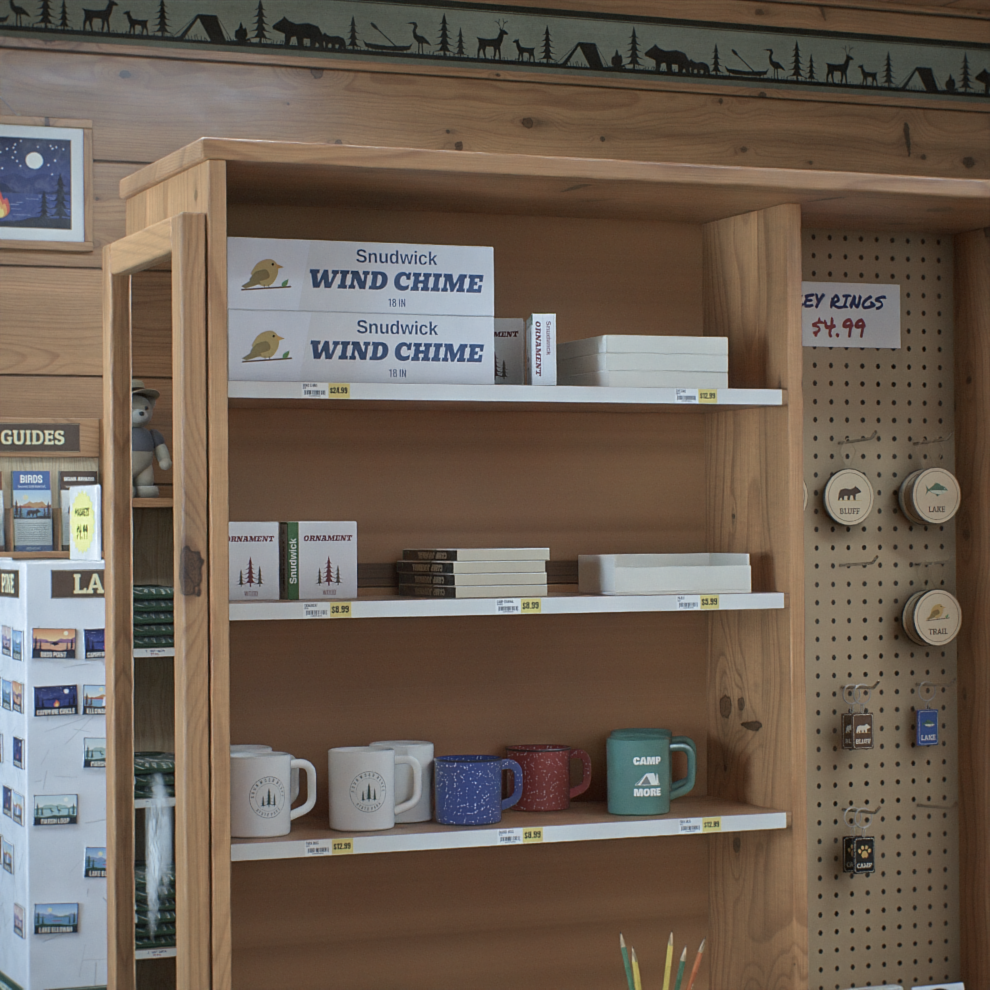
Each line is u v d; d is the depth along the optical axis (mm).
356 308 3042
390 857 3279
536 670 3363
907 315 3587
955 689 3607
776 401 3241
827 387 3535
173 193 2964
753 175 3097
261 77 6735
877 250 3569
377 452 3281
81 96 6546
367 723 3270
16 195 6462
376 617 3277
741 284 3364
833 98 7410
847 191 3153
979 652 3556
